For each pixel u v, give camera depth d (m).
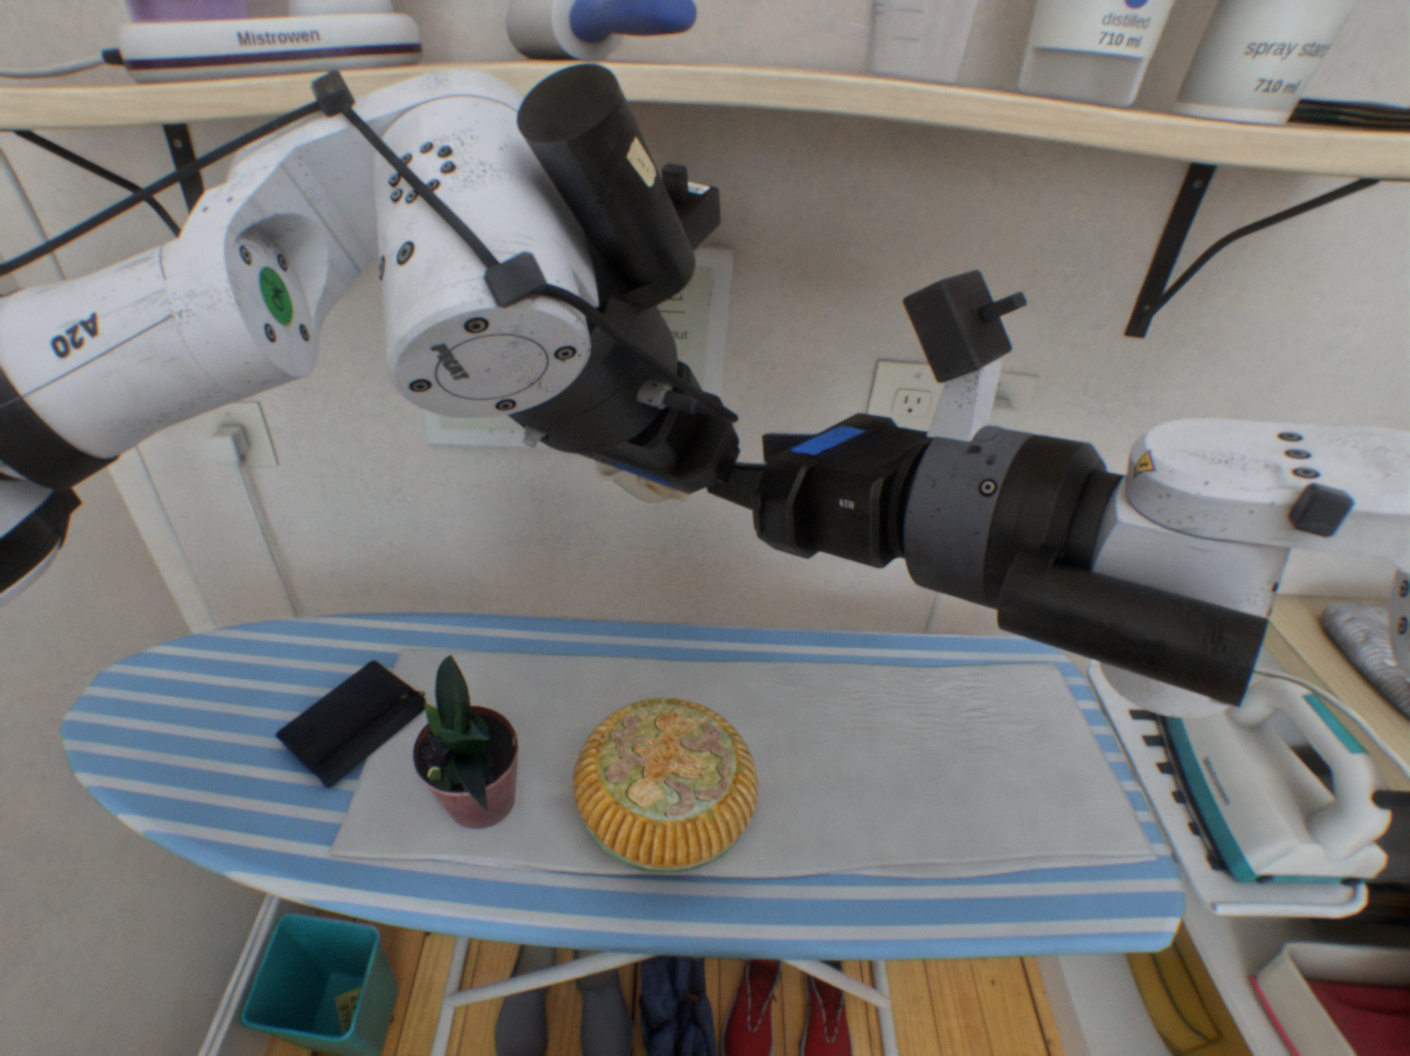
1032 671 0.712
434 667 0.701
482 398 0.230
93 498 0.739
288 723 0.614
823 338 0.630
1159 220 0.530
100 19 0.469
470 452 0.729
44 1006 0.674
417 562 0.832
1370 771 0.461
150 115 0.330
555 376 0.229
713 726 0.551
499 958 1.250
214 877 0.988
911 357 0.635
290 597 0.885
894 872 0.538
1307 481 0.202
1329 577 0.771
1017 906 0.512
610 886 0.529
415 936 1.272
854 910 0.514
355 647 0.720
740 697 0.683
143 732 0.614
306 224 0.240
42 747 0.673
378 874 0.524
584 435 0.314
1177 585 0.241
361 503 0.779
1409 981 0.786
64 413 0.215
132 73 0.370
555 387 0.236
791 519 0.349
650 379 0.306
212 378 0.222
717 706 0.674
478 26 0.474
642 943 0.497
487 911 0.507
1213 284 0.560
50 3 0.464
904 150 0.518
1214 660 0.210
